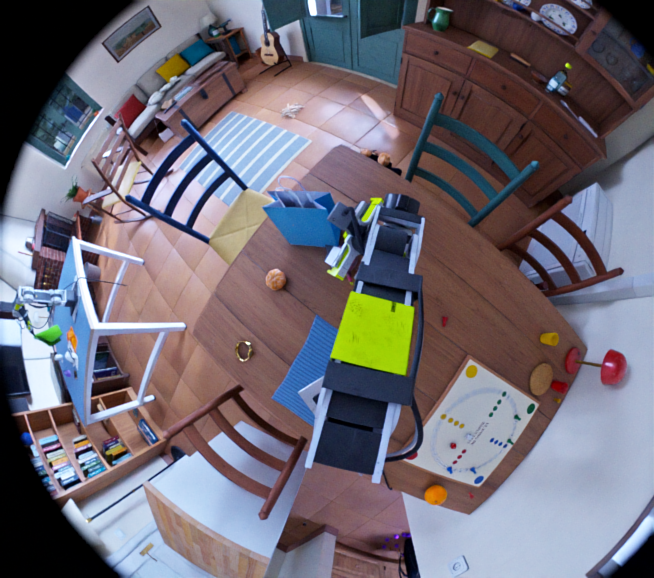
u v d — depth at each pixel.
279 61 1.470
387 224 0.344
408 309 0.221
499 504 0.471
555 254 0.648
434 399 0.578
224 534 0.392
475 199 1.442
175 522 0.338
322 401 0.160
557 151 0.834
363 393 0.163
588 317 0.673
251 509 0.604
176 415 1.266
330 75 1.599
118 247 1.415
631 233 0.519
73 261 0.530
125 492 0.482
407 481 0.548
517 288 0.610
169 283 1.375
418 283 0.236
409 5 0.630
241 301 0.604
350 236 0.402
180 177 1.478
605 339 0.522
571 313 0.801
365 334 0.200
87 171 0.998
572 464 0.352
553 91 0.565
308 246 0.620
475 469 0.537
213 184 0.794
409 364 0.588
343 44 1.273
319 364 0.587
